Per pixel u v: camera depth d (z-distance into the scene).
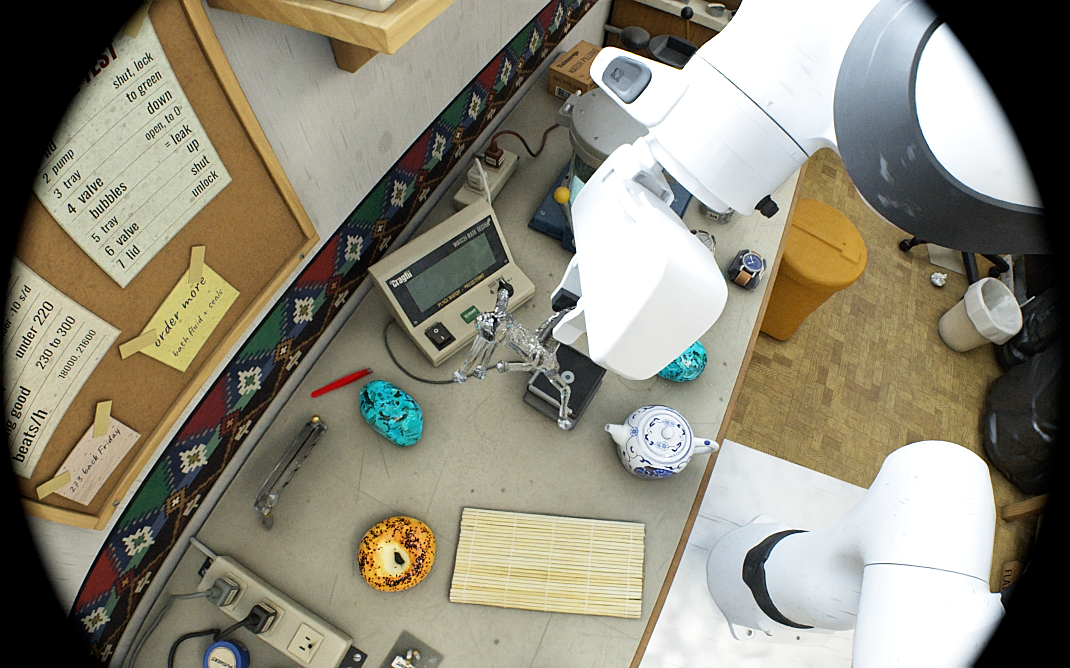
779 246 0.821
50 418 0.314
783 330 1.693
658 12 1.113
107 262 0.317
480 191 0.780
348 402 0.660
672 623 0.633
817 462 1.575
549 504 0.622
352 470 0.624
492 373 0.691
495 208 0.811
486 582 0.570
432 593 0.571
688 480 0.646
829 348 1.757
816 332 1.781
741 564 0.595
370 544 0.558
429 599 0.568
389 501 0.611
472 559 0.580
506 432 0.657
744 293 0.774
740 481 0.718
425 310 0.659
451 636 0.553
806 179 2.113
